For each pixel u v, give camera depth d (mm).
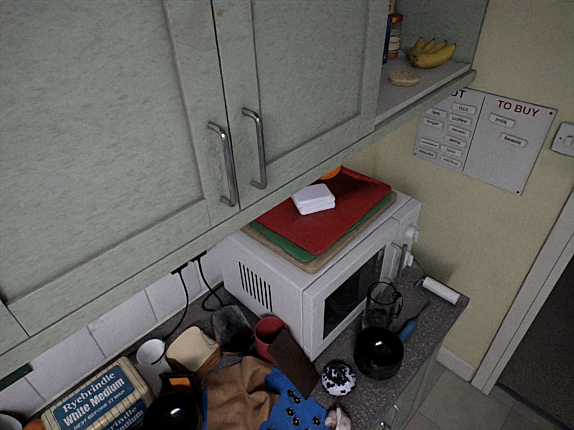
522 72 1095
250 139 601
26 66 360
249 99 565
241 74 535
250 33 517
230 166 545
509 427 1683
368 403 896
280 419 871
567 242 1211
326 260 873
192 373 857
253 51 533
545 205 1220
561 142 1086
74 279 482
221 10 471
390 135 1518
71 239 465
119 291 541
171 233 566
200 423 813
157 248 558
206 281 1160
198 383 946
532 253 1326
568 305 2177
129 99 444
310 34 610
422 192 1536
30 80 367
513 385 1828
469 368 1794
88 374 972
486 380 1748
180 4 432
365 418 870
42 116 387
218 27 478
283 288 880
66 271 475
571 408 1738
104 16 389
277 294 918
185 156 535
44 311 471
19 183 398
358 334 940
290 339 920
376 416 872
